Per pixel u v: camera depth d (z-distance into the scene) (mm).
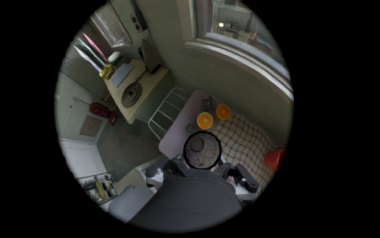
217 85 360
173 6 146
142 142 1248
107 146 1371
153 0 139
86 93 959
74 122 842
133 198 249
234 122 296
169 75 544
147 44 339
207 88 440
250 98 250
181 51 328
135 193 287
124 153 1229
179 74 515
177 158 123
